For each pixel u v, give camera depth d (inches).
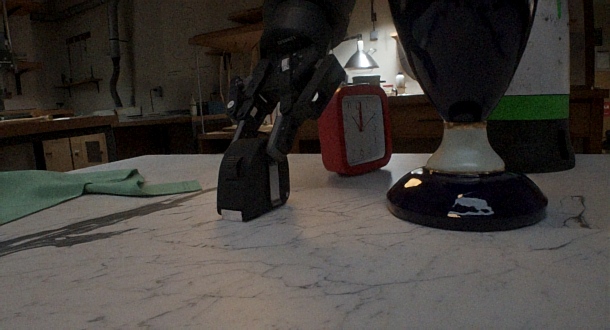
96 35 153.47
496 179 10.35
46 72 161.85
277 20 14.29
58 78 167.90
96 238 11.06
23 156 68.81
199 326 6.20
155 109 145.88
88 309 6.79
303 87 13.99
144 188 18.03
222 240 10.42
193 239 10.62
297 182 18.16
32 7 62.61
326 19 15.22
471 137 11.03
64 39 163.69
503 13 9.03
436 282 7.20
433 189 10.65
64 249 10.16
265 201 12.76
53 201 16.52
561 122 16.64
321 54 14.35
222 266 8.66
